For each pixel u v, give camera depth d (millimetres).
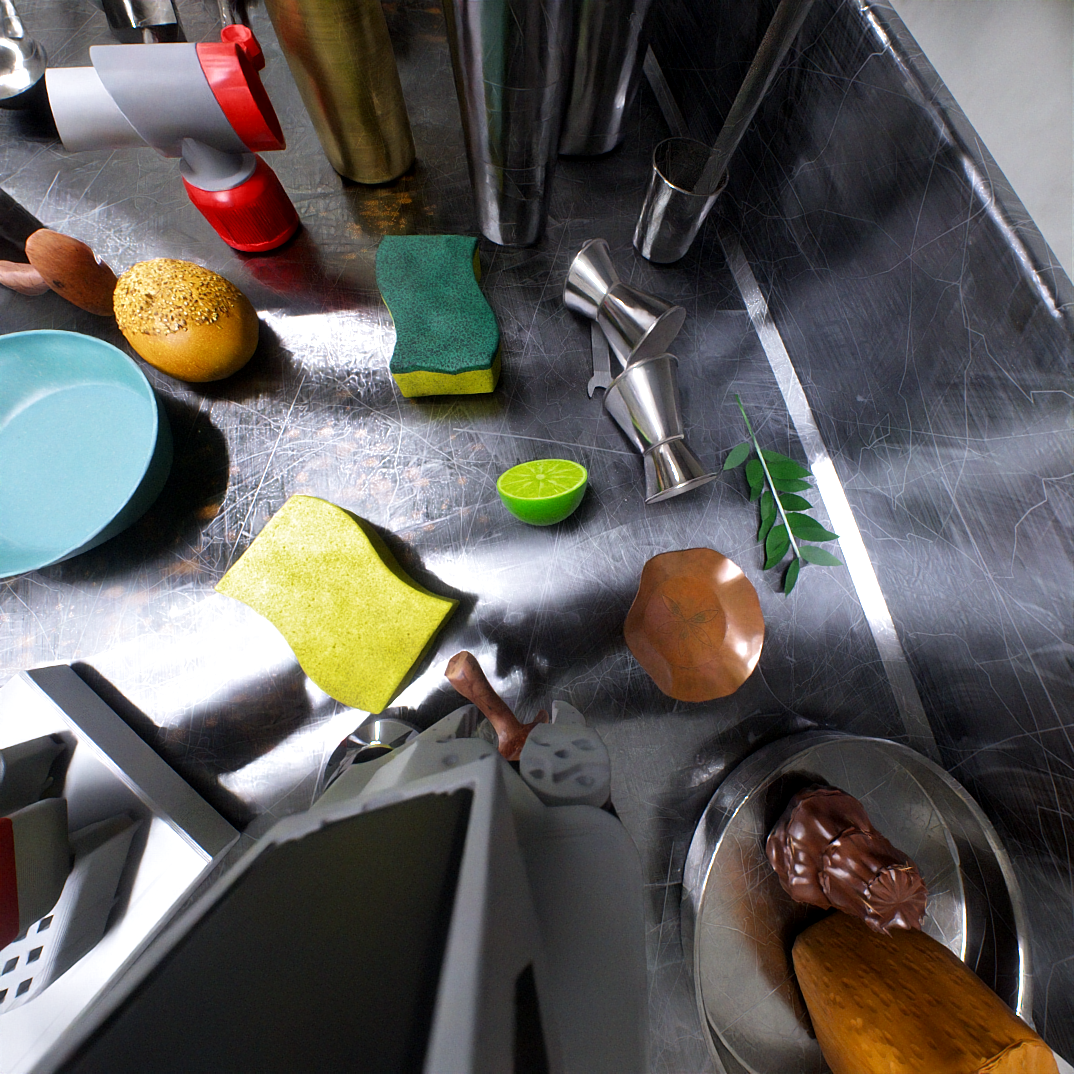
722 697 165
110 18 184
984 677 140
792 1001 140
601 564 172
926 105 121
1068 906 126
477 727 151
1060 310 103
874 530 174
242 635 148
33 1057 101
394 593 132
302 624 126
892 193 136
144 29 185
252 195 165
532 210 185
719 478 189
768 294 205
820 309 177
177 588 149
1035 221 114
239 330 158
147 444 155
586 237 214
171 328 142
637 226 203
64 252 143
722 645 169
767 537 185
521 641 161
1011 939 139
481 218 195
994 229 112
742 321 214
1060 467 109
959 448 134
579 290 173
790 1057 136
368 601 131
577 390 190
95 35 208
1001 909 143
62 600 143
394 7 242
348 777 60
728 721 163
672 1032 135
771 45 120
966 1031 103
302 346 179
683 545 178
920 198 129
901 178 133
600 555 173
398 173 203
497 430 180
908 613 165
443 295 164
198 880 118
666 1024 135
